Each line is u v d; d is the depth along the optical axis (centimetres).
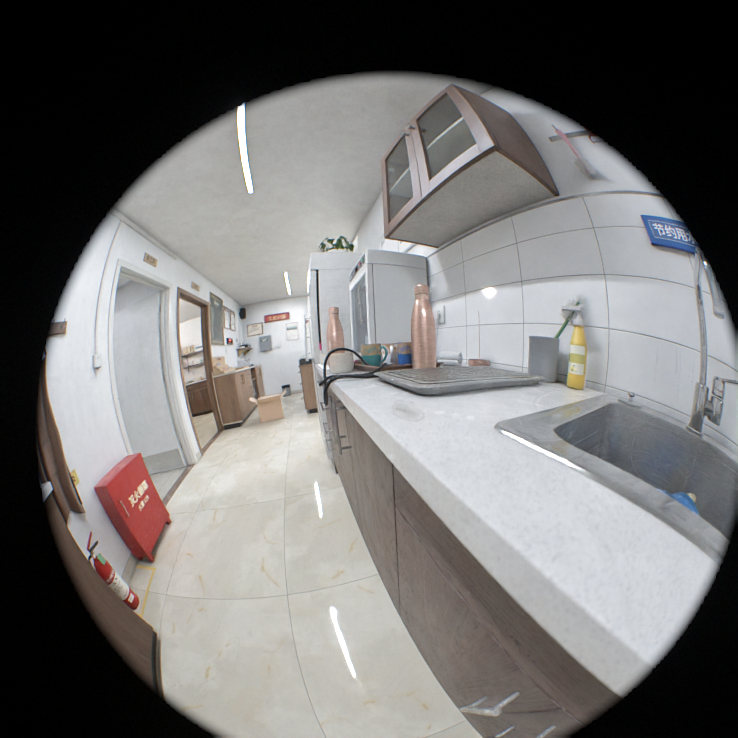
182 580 60.2
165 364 139.8
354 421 56.5
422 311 53.7
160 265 83.0
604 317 32.8
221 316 283.1
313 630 58.4
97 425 43.3
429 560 26.1
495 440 17.5
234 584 71.2
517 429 18.9
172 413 158.8
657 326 18.8
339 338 78.6
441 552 22.6
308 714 20.9
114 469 54.1
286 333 474.3
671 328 14.9
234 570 79.3
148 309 104.4
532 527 8.3
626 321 27.1
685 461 12.9
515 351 65.3
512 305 60.5
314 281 126.8
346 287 136.8
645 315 21.1
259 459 199.0
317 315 137.5
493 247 57.5
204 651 30.2
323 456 204.2
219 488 147.4
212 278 206.8
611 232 18.0
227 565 81.0
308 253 232.6
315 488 155.5
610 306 29.9
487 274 65.4
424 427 21.1
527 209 36.8
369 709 27.2
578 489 10.0
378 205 128.9
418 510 27.0
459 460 14.9
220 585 67.8
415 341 57.2
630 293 22.7
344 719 21.7
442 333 101.9
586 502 8.8
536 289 49.7
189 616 43.0
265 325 446.0
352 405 34.3
